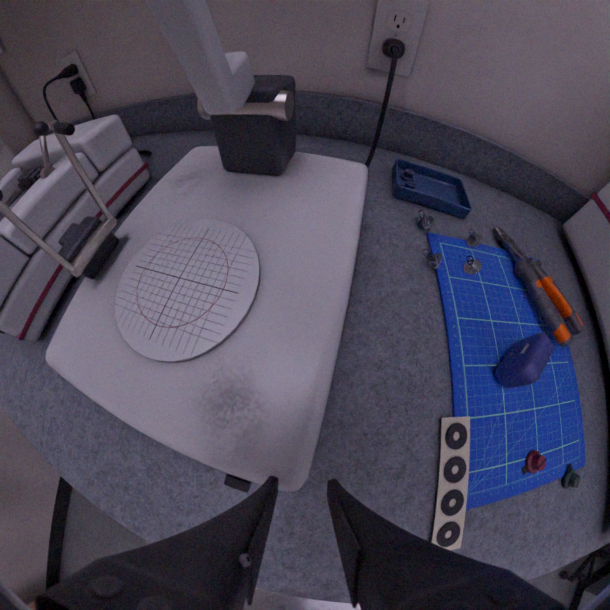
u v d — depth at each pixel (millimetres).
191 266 127
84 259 106
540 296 191
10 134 272
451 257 233
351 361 181
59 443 123
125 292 117
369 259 229
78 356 100
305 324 118
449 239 246
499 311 203
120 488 117
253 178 174
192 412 94
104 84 276
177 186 171
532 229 283
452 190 297
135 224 149
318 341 114
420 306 207
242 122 131
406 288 215
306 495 132
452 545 103
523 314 203
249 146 150
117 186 226
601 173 199
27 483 391
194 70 75
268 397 100
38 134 111
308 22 194
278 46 232
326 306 123
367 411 163
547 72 139
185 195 164
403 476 138
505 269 231
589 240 212
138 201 270
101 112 336
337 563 105
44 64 187
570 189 249
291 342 113
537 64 138
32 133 342
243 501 51
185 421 92
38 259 146
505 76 176
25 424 121
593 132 160
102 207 108
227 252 132
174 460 136
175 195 165
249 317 118
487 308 204
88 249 108
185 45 60
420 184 295
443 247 239
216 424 93
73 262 101
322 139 351
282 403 99
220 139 147
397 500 129
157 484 125
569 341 158
